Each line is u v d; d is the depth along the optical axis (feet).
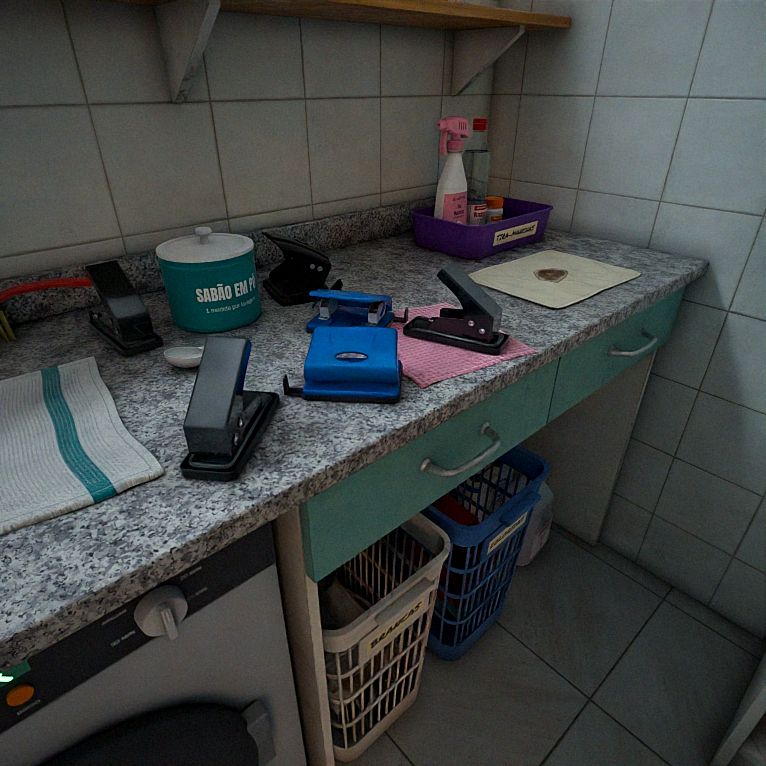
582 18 3.698
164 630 1.683
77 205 2.700
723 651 4.223
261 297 2.993
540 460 3.770
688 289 3.794
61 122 2.522
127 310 2.331
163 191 2.957
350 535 2.093
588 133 3.941
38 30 2.338
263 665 2.275
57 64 2.428
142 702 1.861
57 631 1.238
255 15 2.926
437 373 2.200
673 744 3.632
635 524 4.840
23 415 1.911
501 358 2.318
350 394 1.999
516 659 4.168
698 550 4.452
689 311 3.841
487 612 4.515
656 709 3.834
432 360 2.306
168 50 2.639
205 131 2.985
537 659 4.168
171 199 3.003
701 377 3.940
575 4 3.701
